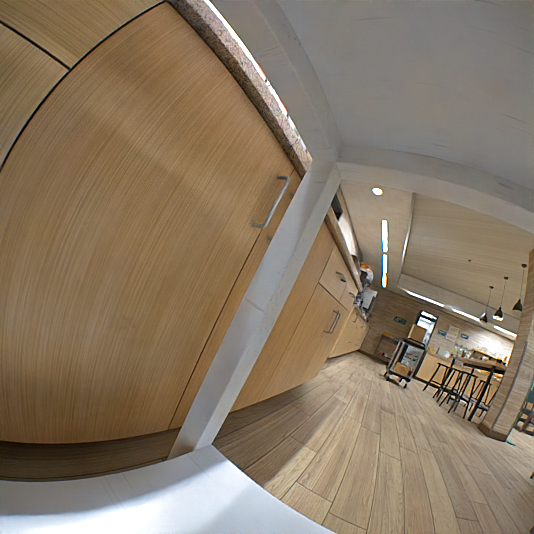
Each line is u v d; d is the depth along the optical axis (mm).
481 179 213
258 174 419
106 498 119
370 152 322
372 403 1708
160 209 289
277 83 230
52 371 200
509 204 185
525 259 1978
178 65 207
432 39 99
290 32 164
